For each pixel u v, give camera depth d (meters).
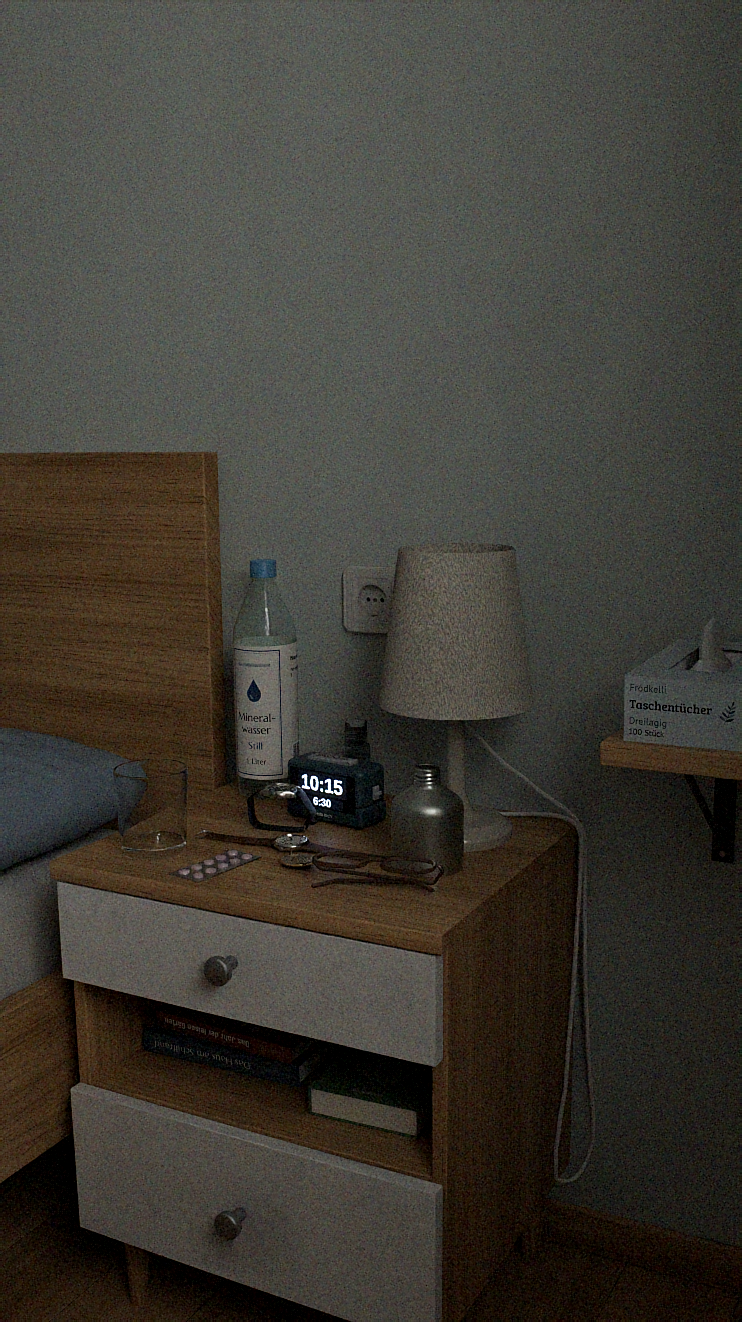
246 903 1.271
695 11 1.319
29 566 1.799
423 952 1.192
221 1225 1.319
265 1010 1.285
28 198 1.756
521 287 1.455
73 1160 1.822
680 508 1.412
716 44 1.315
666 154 1.357
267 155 1.576
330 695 1.658
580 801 1.522
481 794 1.580
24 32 1.715
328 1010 1.249
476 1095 1.292
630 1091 1.551
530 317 1.456
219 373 1.658
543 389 1.462
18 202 1.765
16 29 1.721
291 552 1.651
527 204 1.436
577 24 1.377
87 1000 1.428
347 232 1.543
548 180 1.420
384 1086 1.361
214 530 1.669
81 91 1.688
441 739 1.594
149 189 1.663
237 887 1.303
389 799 1.604
